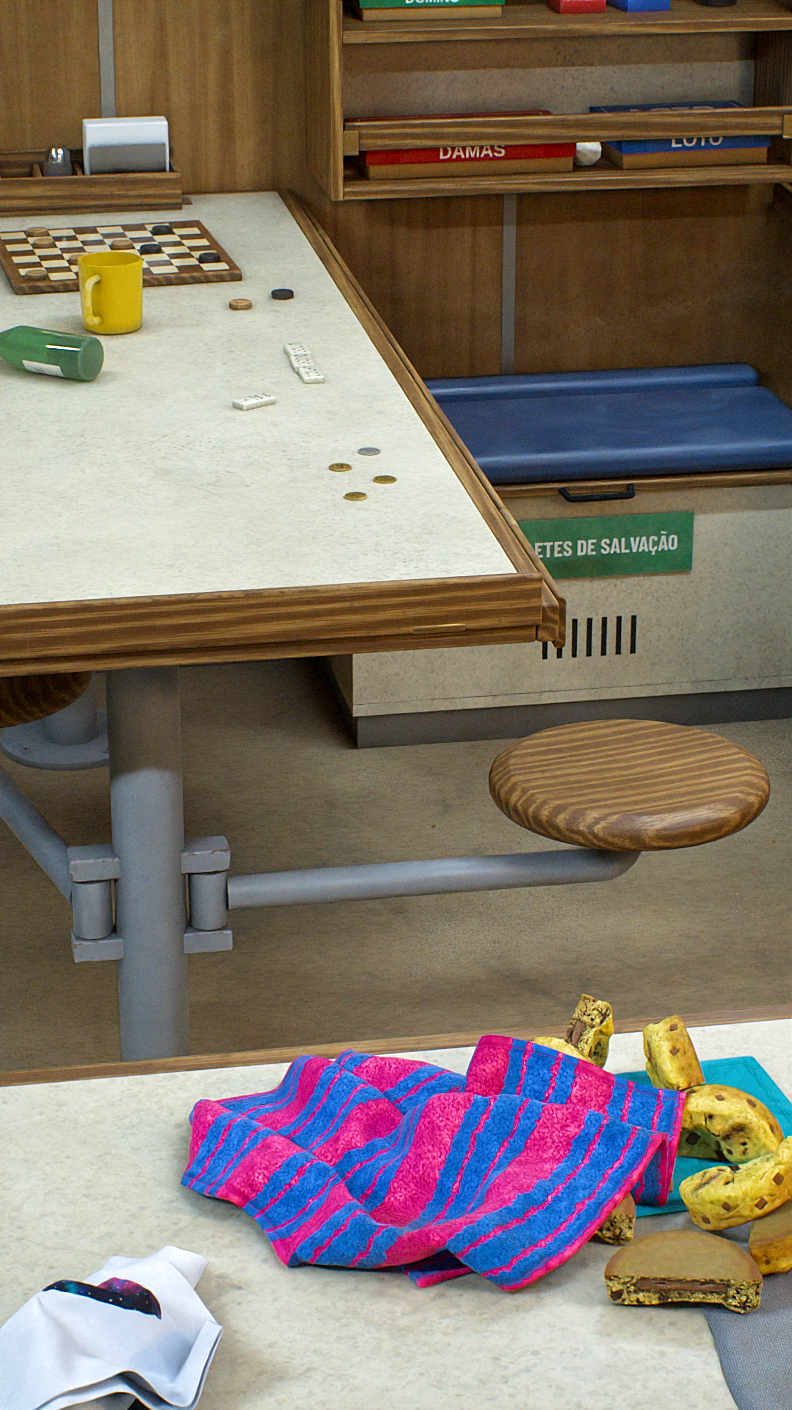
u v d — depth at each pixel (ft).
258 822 13.980
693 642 14.788
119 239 13.671
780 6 14.549
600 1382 5.725
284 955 12.750
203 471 10.810
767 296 15.598
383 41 13.973
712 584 14.691
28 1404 5.515
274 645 9.469
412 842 13.778
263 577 9.798
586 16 14.290
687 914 13.099
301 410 11.491
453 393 15.253
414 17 14.190
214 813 14.073
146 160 14.470
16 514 10.380
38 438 11.173
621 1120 6.359
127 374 11.940
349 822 13.979
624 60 14.981
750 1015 7.066
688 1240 5.997
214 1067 6.846
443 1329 5.887
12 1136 6.562
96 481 10.708
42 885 13.372
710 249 15.450
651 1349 5.824
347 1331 5.882
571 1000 12.378
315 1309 5.951
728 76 15.102
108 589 9.698
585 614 14.634
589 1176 6.202
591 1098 6.352
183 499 10.524
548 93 14.977
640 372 15.469
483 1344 5.841
